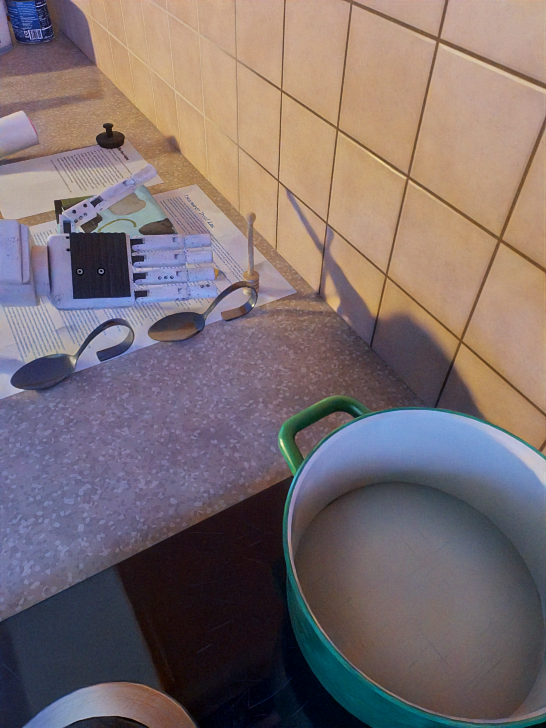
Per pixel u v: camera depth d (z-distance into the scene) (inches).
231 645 15.45
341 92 19.82
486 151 15.28
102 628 15.67
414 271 19.81
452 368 19.88
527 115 13.82
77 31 48.08
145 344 23.95
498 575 14.79
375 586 14.50
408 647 13.49
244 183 29.55
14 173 33.80
